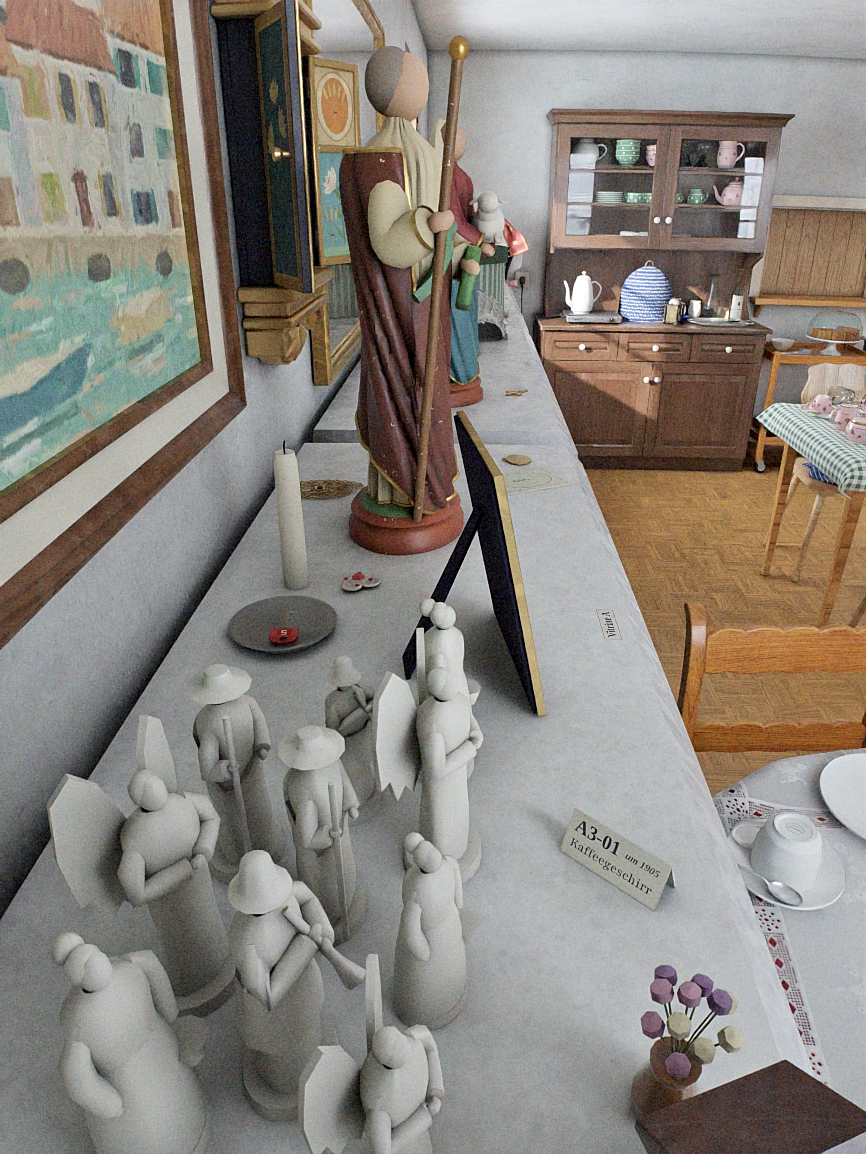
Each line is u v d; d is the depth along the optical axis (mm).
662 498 4181
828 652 1334
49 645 457
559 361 4289
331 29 1224
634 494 4236
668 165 3941
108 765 478
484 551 591
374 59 607
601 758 484
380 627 631
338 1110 231
